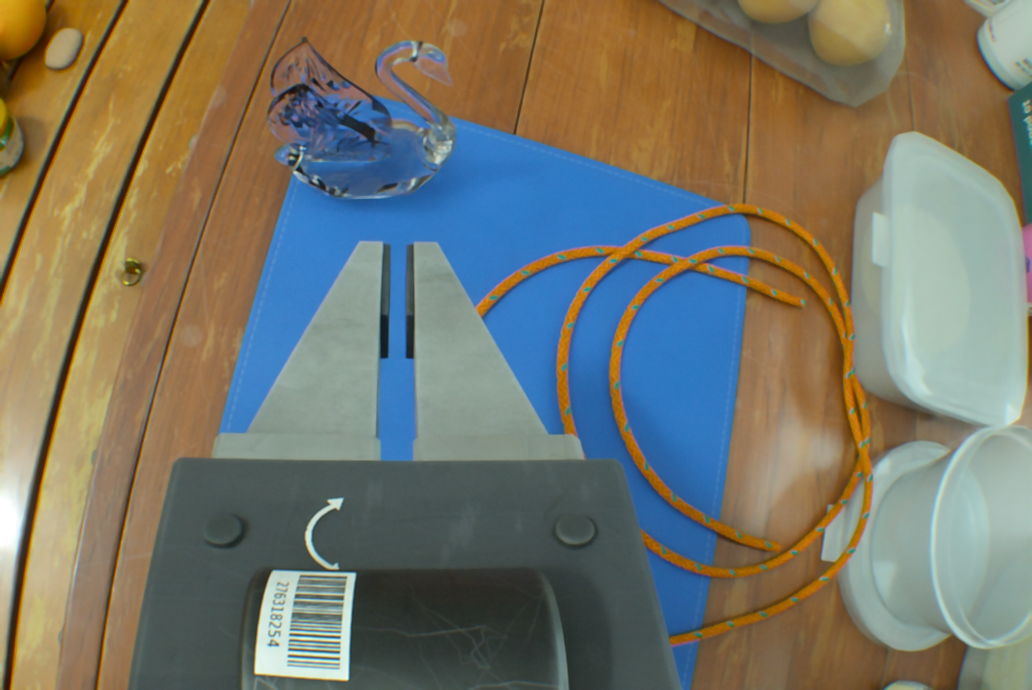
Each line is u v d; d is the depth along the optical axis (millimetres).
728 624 378
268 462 129
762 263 437
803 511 409
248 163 377
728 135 453
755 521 401
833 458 422
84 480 610
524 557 119
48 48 669
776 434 415
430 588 96
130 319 651
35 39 648
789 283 439
